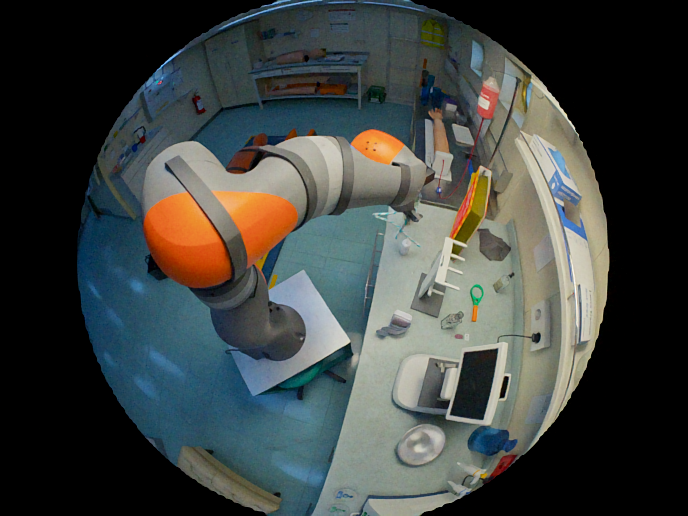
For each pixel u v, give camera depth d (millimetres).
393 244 954
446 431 604
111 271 2024
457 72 1851
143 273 1980
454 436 588
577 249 348
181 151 213
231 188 223
